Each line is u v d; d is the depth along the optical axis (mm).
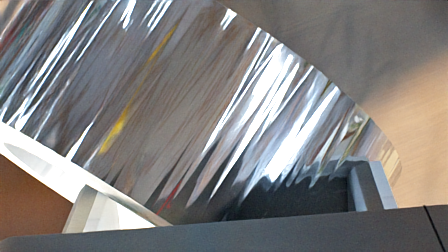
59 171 348
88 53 268
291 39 626
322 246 213
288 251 212
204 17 267
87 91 265
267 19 630
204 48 266
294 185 272
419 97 615
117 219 292
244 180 266
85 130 262
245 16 631
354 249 211
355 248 211
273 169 269
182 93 263
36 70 271
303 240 216
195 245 218
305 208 276
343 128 278
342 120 277
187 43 266
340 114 277
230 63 266
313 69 272
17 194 616
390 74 618
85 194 281
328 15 628
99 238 224
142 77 264
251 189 266
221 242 218
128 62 265
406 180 606
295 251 212
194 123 263
